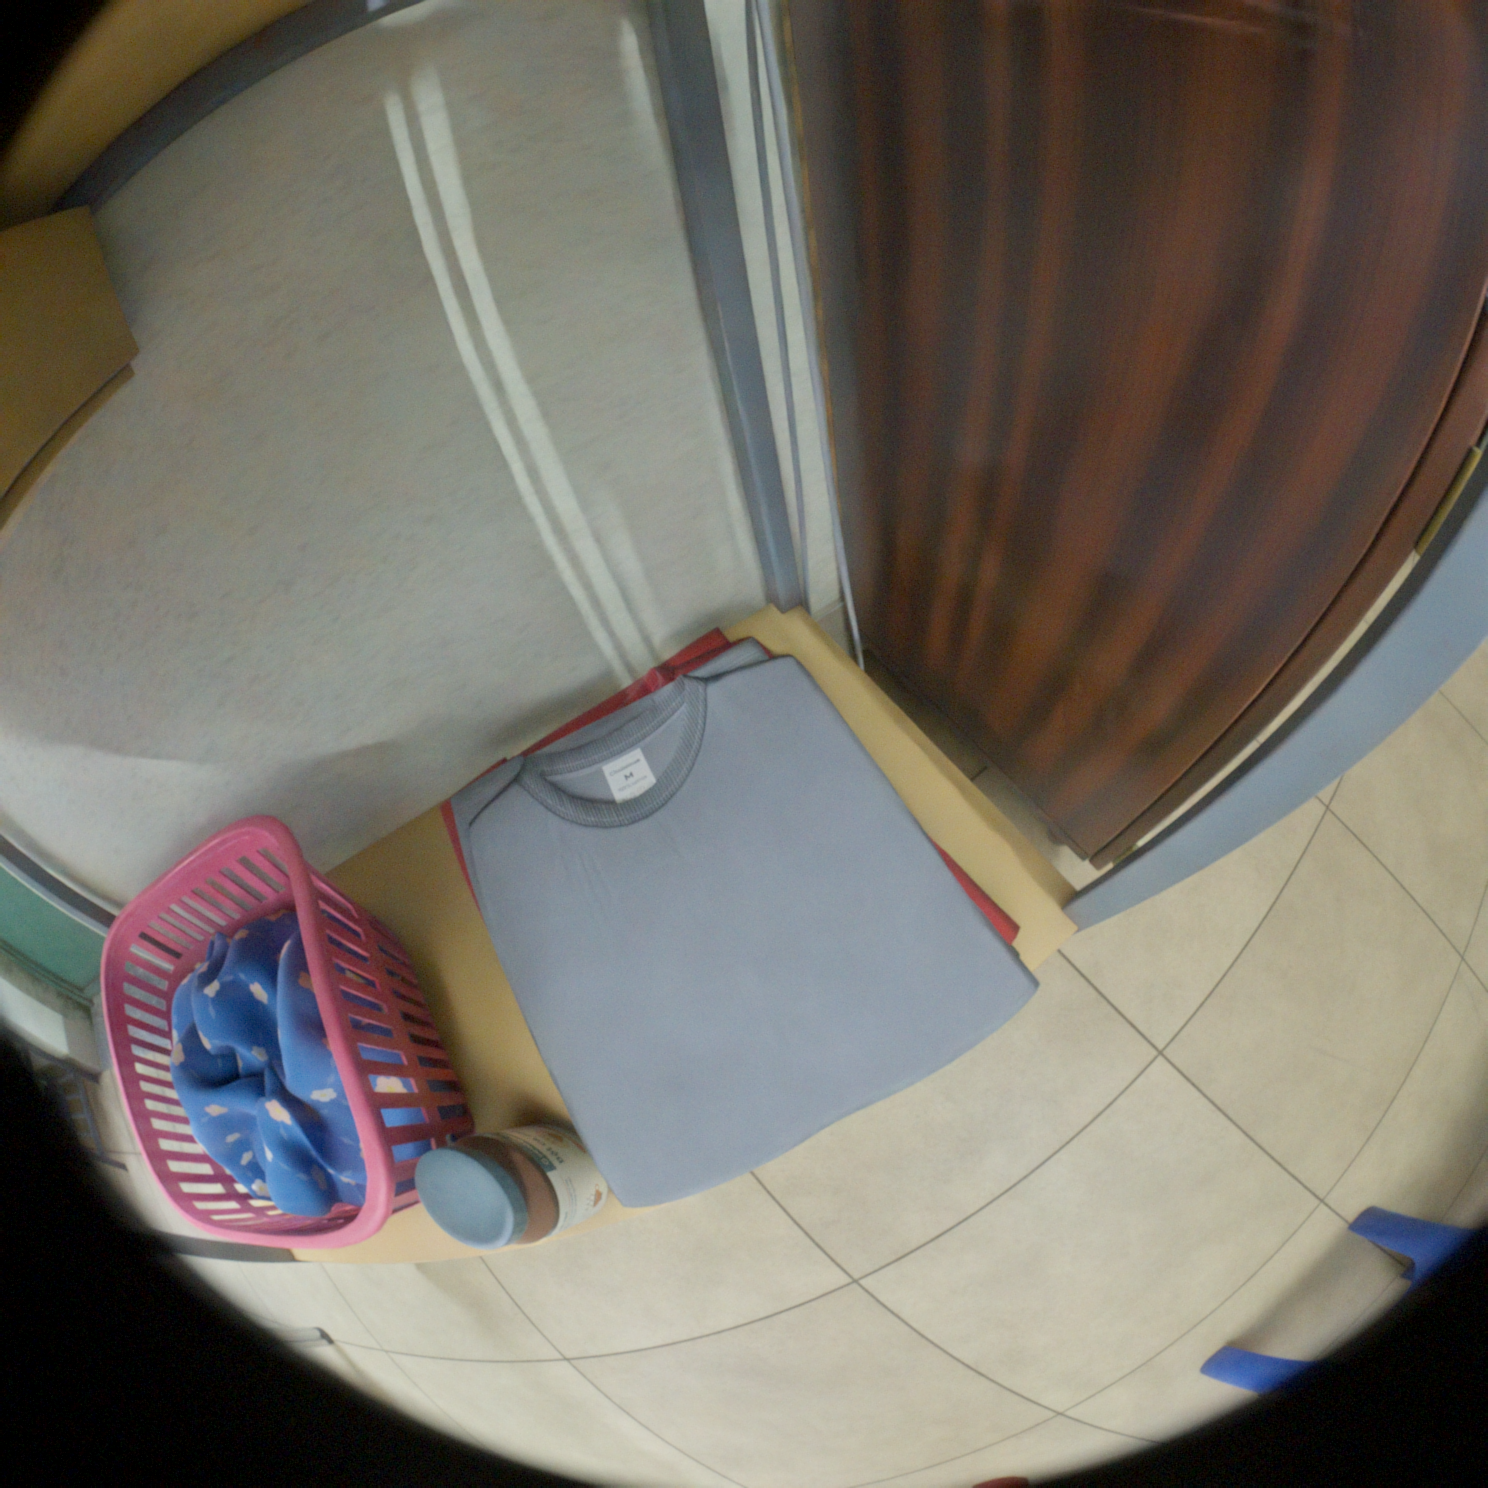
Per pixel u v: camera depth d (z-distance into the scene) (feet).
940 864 1.111
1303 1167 0.720
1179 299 0.609
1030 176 0.678
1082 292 0.737
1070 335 0.803
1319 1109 0.880
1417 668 0.302
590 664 1.672
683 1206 1.099
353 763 1.279
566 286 0.999
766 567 1.758
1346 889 1.459
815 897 1.081
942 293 0.982
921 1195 1.101
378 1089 0.681
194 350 0.544
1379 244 0.326
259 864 0.913
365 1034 0.678
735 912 1.068
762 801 1.234
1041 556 1.147
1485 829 1.296
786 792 1.247
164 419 0.553
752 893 1.092
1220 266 0.529
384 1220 0.323
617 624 1.648
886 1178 1.161
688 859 1.151
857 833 1.172
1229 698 0.855
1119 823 1.334
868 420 1.435
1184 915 1.612
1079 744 1.343
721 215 0.974
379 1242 0.448
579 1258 0.883
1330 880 1.512
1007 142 0.667
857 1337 0.666
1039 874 1.252
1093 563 1.025
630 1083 0.824
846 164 0.961
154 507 0.605
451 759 1.521
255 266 0.557
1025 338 0.884
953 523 1.360
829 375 1.472
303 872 0.796
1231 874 1.665
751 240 1.172
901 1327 0.688
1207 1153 0.954
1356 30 0.166
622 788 1.312
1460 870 1.247
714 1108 0.792
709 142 0.856
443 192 0.726
